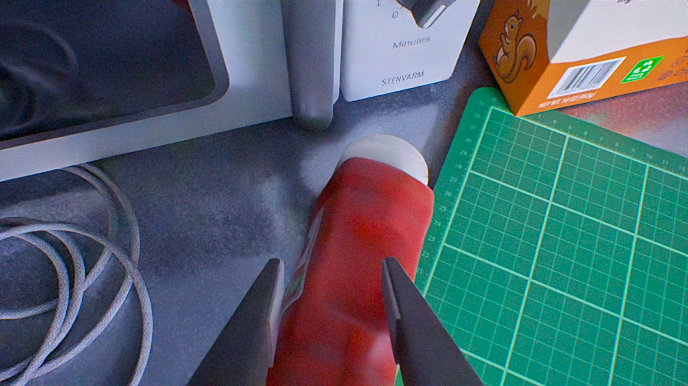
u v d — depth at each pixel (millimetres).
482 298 249
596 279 256
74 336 234
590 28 232
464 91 308
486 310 246
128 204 260
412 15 210
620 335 244
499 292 250
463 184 276
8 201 262
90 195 266
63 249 252
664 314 249
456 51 266
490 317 245
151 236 258
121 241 256
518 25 270
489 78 313
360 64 251
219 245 257
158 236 258
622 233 268
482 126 293
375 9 218
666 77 303
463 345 238
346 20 227
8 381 221
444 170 279
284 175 277
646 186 281
